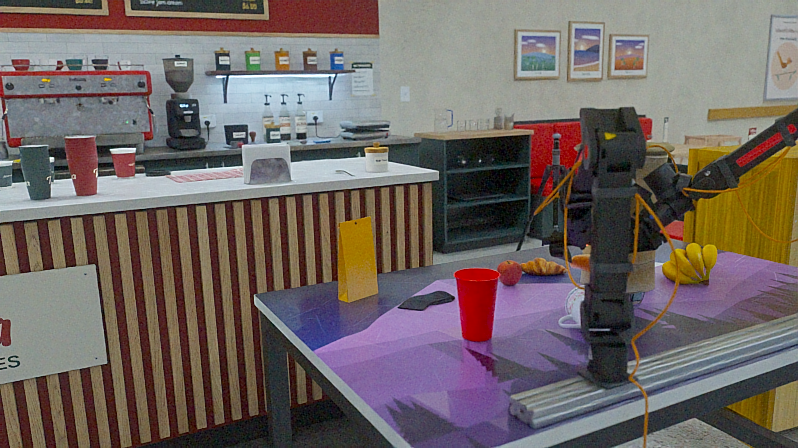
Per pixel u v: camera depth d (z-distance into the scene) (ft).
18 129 11.710
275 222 7.269
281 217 7.360
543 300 5.178
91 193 6.768
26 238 6.159
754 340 4.021
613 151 3.274
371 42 15.804
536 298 5.230
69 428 6.694
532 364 3.990
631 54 19.718
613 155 3.278
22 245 6.210
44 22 12.594
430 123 16.996
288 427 5.661
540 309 4.970
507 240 17.164
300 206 7.442
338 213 7.605
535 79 18.317
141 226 6.618
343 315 4.941
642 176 5.050
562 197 4.218
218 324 7.234
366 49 15.776
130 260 6.626
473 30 17.113
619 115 3.529
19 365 6.282
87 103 12.150
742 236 7.224
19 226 6.171
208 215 6.976
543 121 18.622
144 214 6.611
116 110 12.399
